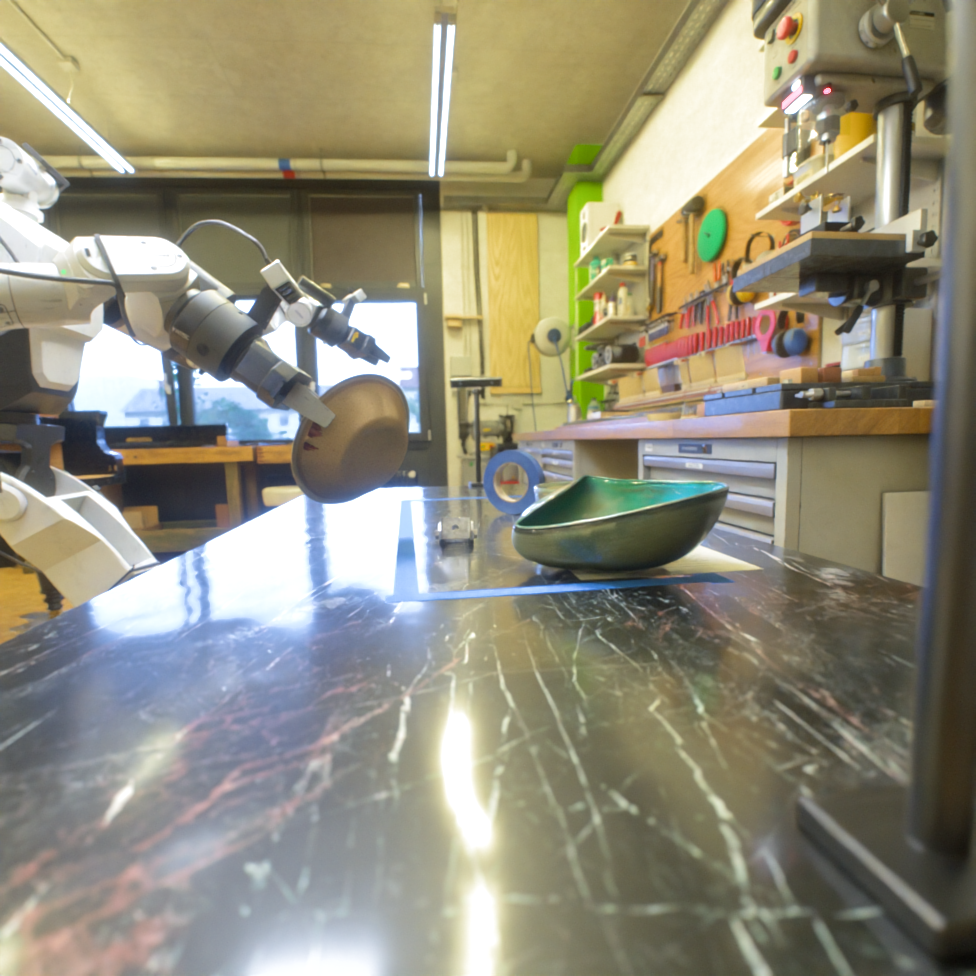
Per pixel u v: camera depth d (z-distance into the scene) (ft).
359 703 1.032
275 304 2.192
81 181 13.774
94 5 8.523
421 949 0.519
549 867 0.618
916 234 3.422
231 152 13.077
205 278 2.212
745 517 3.895
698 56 8.622
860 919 0.535
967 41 0.493
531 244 14.981
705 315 8.524
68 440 8.270
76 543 2.870
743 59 7.455
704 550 2.315
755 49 7.183
